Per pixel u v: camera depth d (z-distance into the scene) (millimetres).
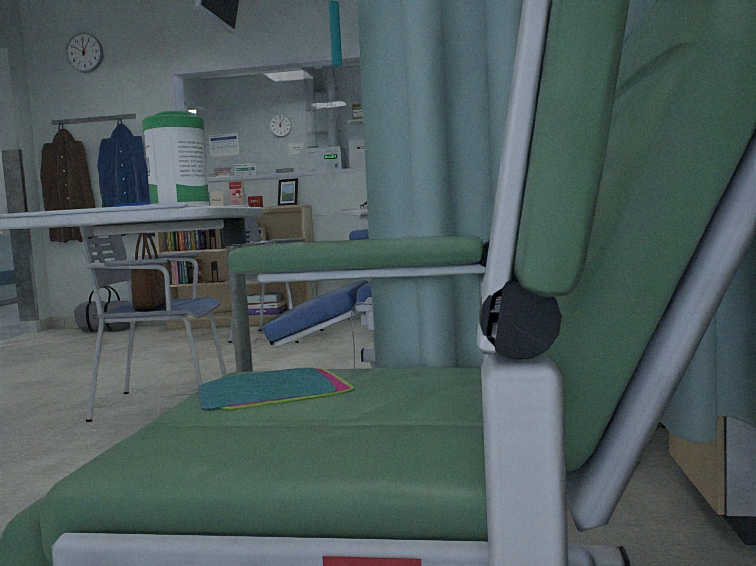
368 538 636
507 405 492
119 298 5476
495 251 490
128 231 1369
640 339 590
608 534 1618
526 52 470
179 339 4793
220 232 5206
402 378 1038
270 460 718
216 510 663
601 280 588
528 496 497
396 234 1482
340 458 711
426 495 638
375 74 1450
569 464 614
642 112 595
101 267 2741
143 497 679
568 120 446
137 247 2929
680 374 610
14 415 2996
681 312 599
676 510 1724
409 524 631
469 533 621
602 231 593
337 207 5244
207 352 4240
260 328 4970
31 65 5508
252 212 1322
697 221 572
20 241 5467
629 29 1395
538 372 492
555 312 486
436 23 1306
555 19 451
